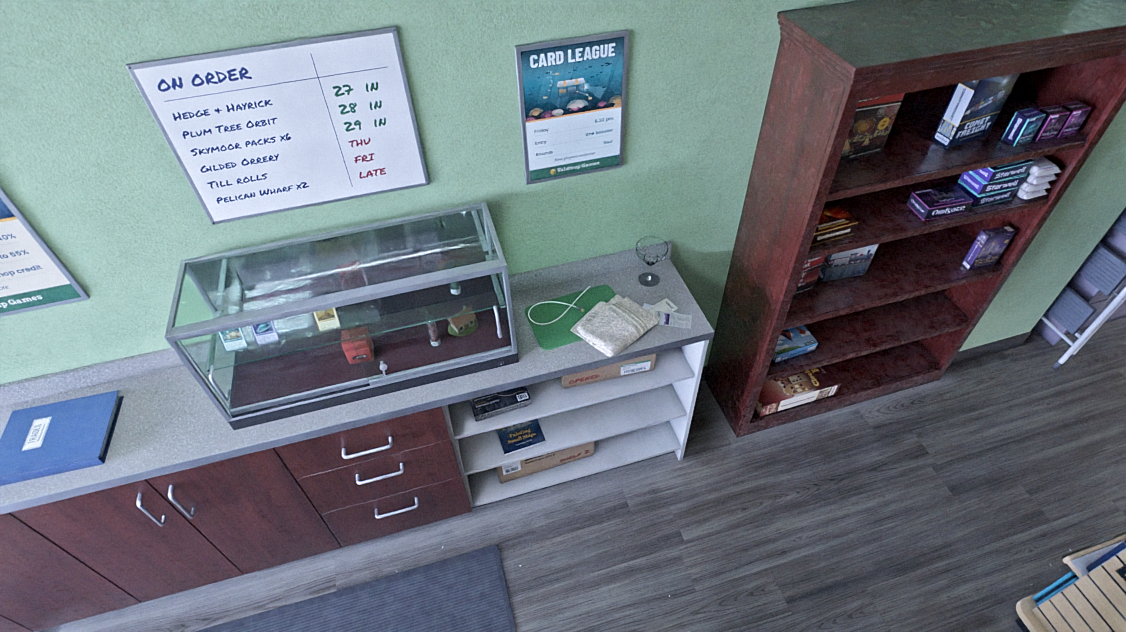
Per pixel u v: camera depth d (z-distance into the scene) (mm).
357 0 1482
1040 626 2170
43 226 1638
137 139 1556
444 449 2170
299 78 1556
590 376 2307
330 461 2031
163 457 1837
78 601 2181
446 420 2090
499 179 1950
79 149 1532
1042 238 2562
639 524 2594
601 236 2243
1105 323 3308
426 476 2257
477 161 1882
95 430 1867
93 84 1442
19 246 1643
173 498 1875
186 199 1702
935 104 2247
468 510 2520
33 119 1455
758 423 2830
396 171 1814
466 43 1627
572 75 1762
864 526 2566
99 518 1899
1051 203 2277
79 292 1788
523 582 2439
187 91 1501
